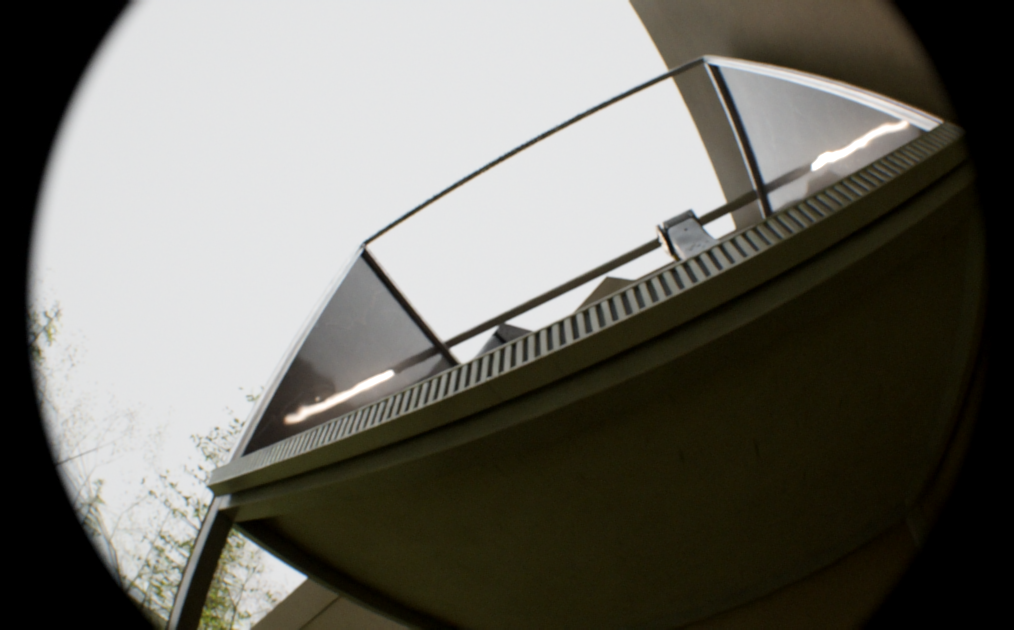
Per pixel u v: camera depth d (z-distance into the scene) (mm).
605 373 390
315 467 499
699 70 1428
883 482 589
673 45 1528
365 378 1239
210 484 574
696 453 488
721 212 1410
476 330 1699
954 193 249
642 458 491
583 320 398
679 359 358
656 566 675
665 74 1161
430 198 1406
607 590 736
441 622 902
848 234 311
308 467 501
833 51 555
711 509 565
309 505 517
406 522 590
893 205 290
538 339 419
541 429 406
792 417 459
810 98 683
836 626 632
